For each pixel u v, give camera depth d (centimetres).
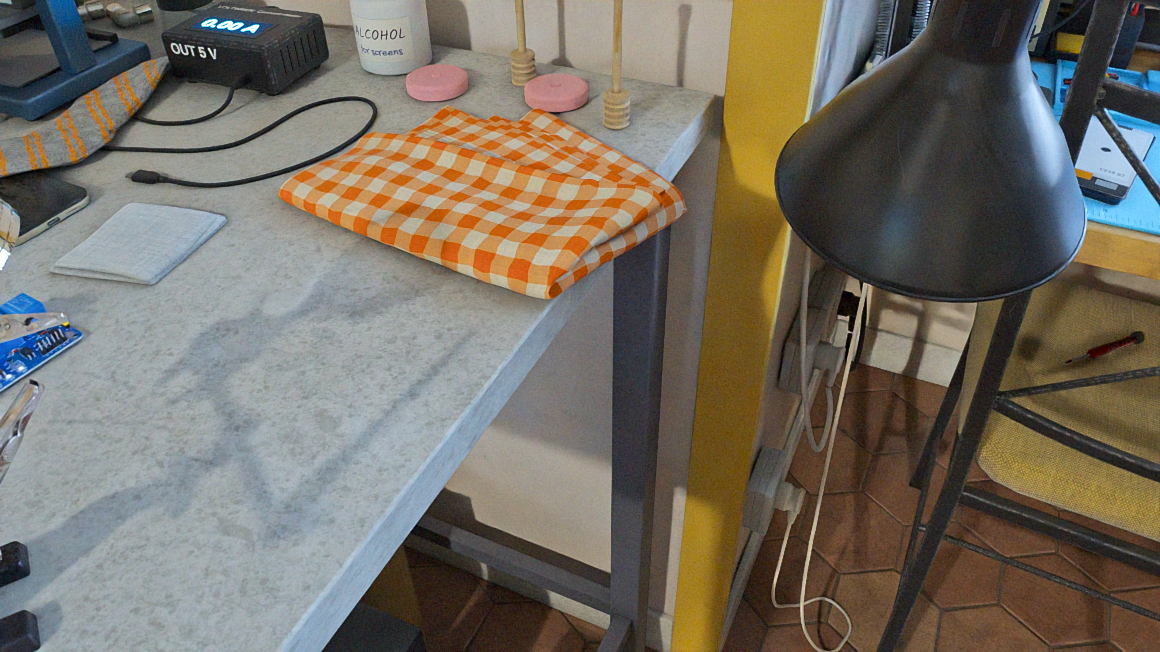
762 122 68.3
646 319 78.1
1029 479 90.3
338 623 35.4
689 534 104.5
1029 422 81.0
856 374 169.5
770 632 127.0
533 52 68.9
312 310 47.9
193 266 51.4
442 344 45.4
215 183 58.4
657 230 53.8
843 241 52.0
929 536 97.9
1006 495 145.4
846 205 51.6
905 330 164.3
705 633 116.2
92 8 84.2
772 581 133.7
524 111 66.4
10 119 68.0
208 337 46.2
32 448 40.2
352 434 40.5
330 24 83.5
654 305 77.2
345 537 35.9
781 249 74.6
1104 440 91.2
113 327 47.1
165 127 65.9
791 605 129.4
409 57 71.3
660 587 116.8
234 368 44.3
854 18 88.1
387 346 45.4
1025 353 102.5
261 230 54.3
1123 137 60.8
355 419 41.3
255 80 68.5
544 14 72.6
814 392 159.0
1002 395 81.7
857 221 51.3
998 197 48.2
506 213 51.0
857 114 51.7
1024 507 91.1
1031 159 48.2
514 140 59.6
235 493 37.9
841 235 52.1
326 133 64.4
